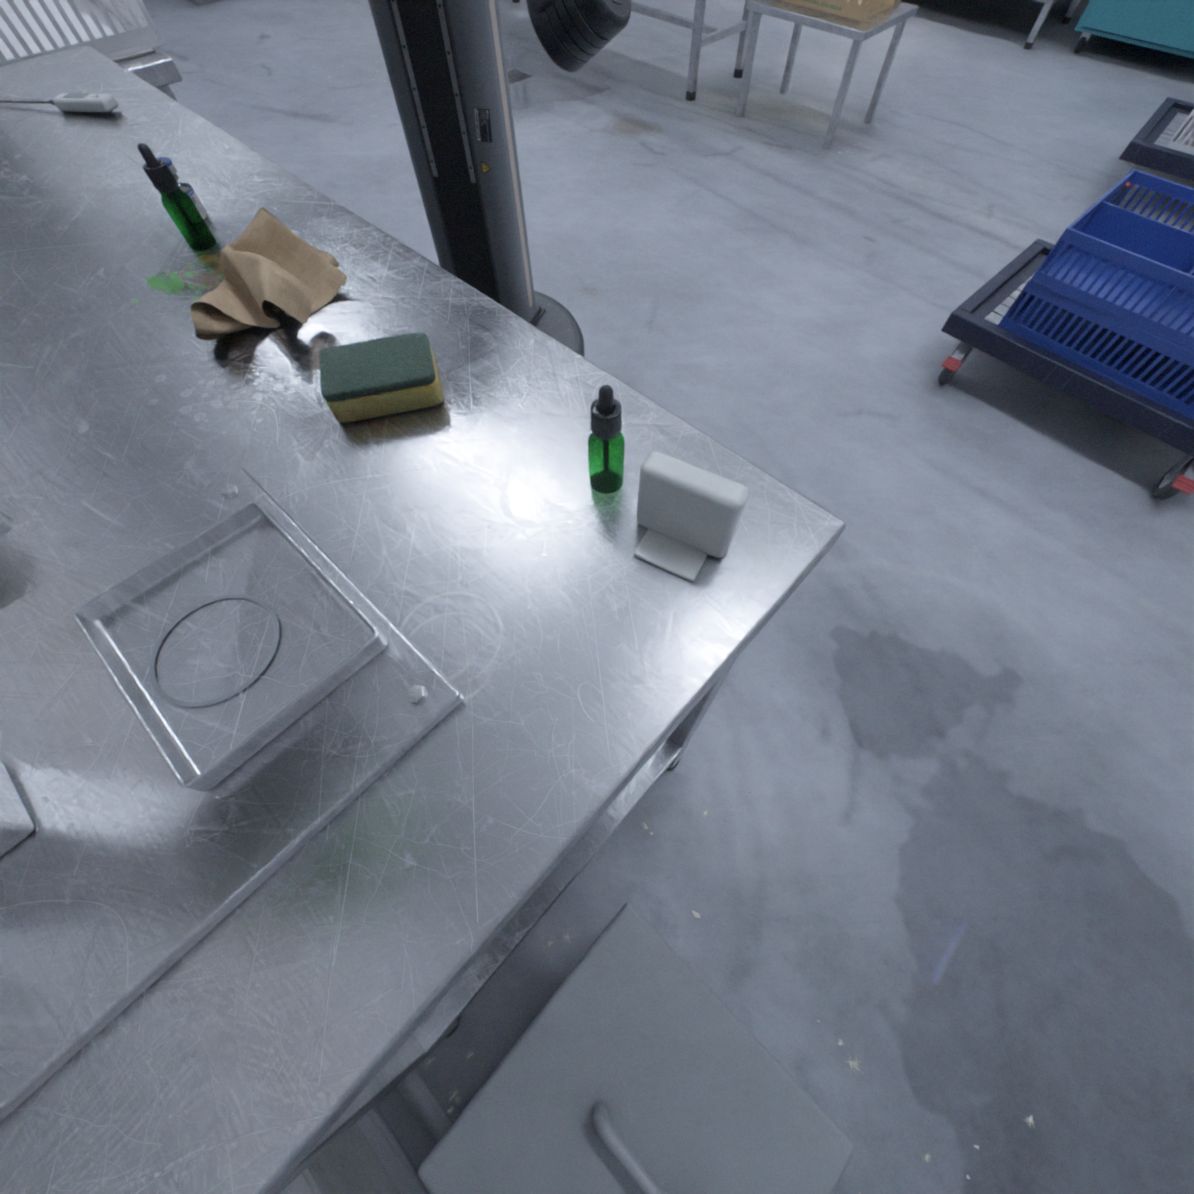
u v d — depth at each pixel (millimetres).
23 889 277
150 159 526
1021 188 2449
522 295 1392
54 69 848
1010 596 1375
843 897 1036
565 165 2523
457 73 1009
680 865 1062
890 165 2551
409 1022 261
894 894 1040
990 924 1016
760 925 1012
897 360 1837
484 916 283
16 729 317
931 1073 908
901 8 2406
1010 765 1164
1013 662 1284
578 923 1011
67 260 583
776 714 1215
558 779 317
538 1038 581
